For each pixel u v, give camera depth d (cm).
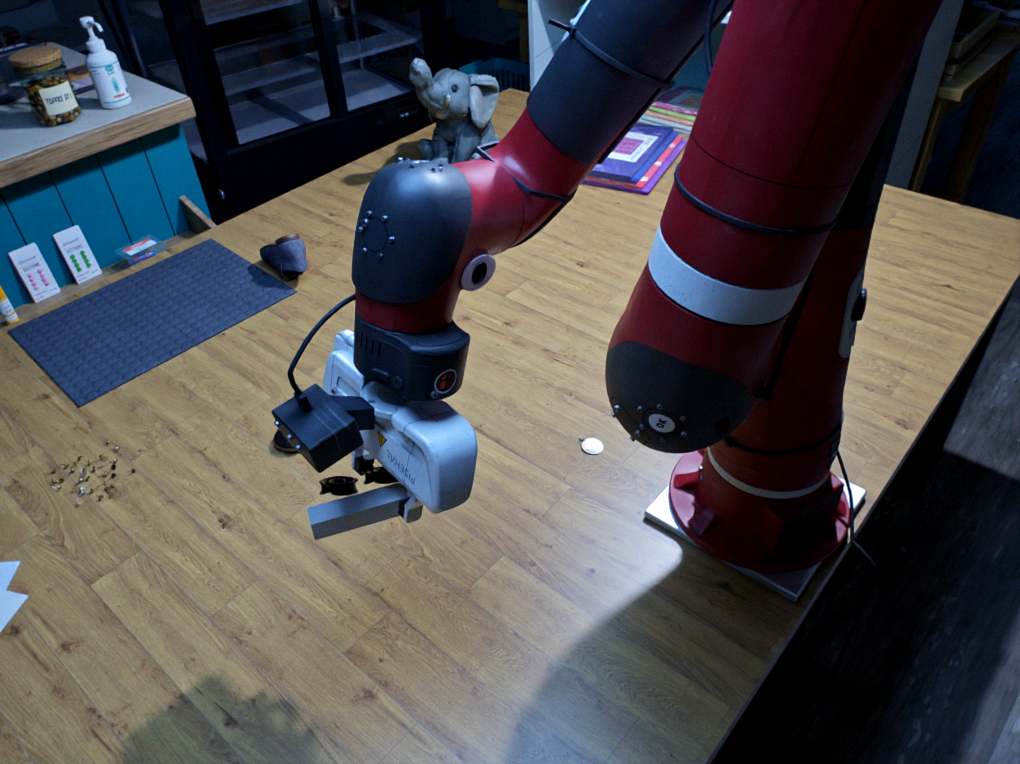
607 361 63.4
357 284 61.8
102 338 129.1
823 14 38.7
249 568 91.7
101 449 108.8
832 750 141.0
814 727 144.4
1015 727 142.0
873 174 62.3
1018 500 182.3
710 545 87.8
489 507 96.8
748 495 84.4
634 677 78.6
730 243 47.5
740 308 50.3
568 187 67.7
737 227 46.7
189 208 171.4
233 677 81.0
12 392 119.8
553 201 68.3
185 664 82.4
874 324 120.9
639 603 85.1
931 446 174.6
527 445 104.8
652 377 57.0
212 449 107.6
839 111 41.4
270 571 91.2
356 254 61.1
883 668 152.4
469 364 118.8
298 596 88.3
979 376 216.3
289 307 133.5
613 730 74.6
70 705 79.5
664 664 79.5
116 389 118.9
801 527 85.9
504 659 80.9
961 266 131.9
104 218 162.3
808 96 41.1
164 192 169.6
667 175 163.9
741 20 41.5
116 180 160.8
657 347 55.3
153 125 156.3
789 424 77.8
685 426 59.0
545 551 91.2
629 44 57.0
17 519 99.5
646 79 58.5
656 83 59.1
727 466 84.6
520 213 66.8
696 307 51.3
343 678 80.2
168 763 74.4
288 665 81.7
